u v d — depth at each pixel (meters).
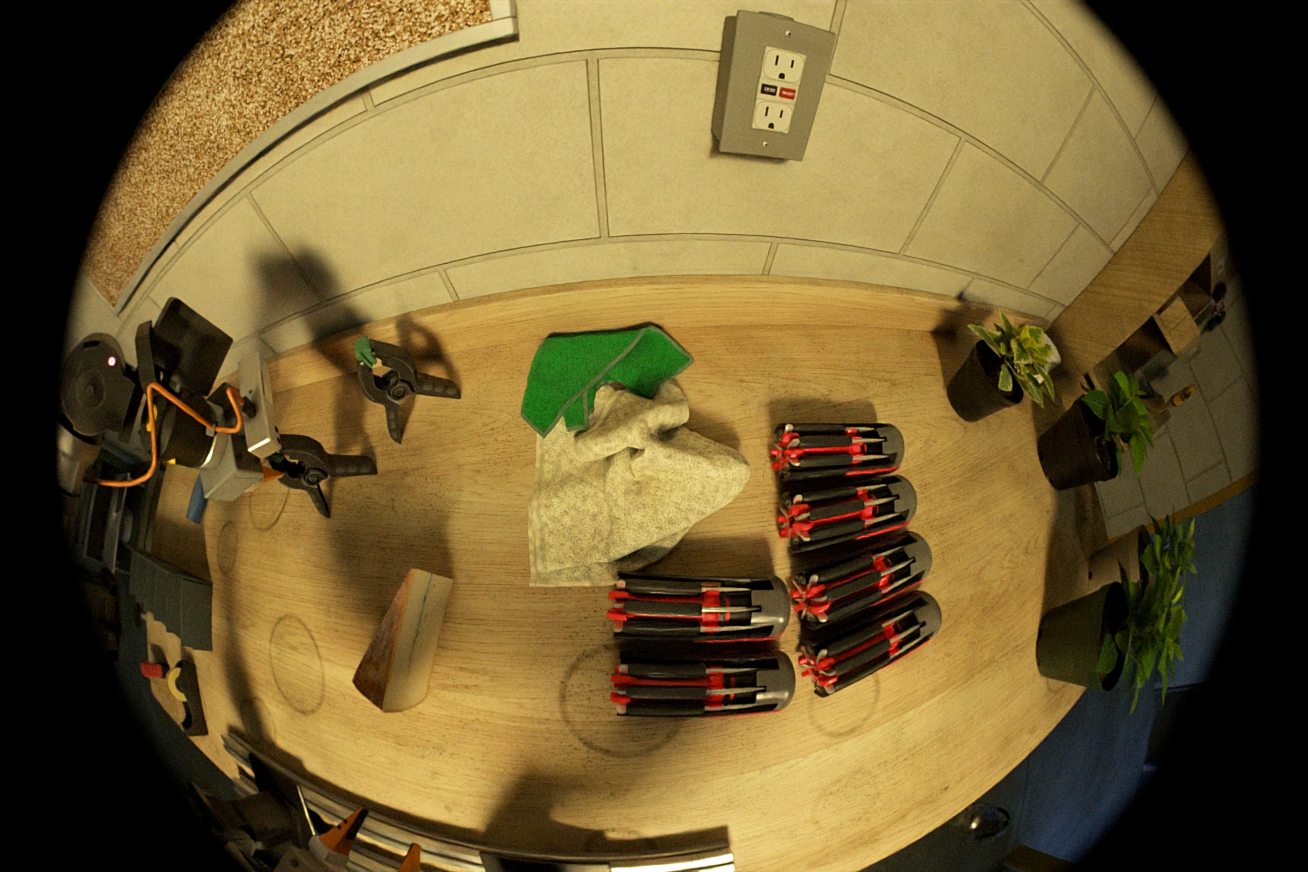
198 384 0.102
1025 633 0.273
